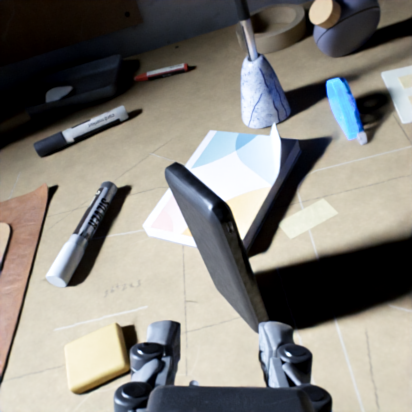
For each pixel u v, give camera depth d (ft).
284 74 1.991
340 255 1.279
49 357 1.320
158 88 2.219
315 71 1.940
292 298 1.229
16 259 1.640
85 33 2.511
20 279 1.564
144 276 1.428
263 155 1.569
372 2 1.793
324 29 1.828
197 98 2.057
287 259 1.321
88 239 1.573
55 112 2.328
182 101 2.075
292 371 0.521
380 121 1.611
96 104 2.285
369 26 1.862
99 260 1.531
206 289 1.328
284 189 1.516
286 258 1.324
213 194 0.891
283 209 1.457
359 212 1.364
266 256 1.349
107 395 1.187
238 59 2.194
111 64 2.487
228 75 2.118
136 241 1.544
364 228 1.319
